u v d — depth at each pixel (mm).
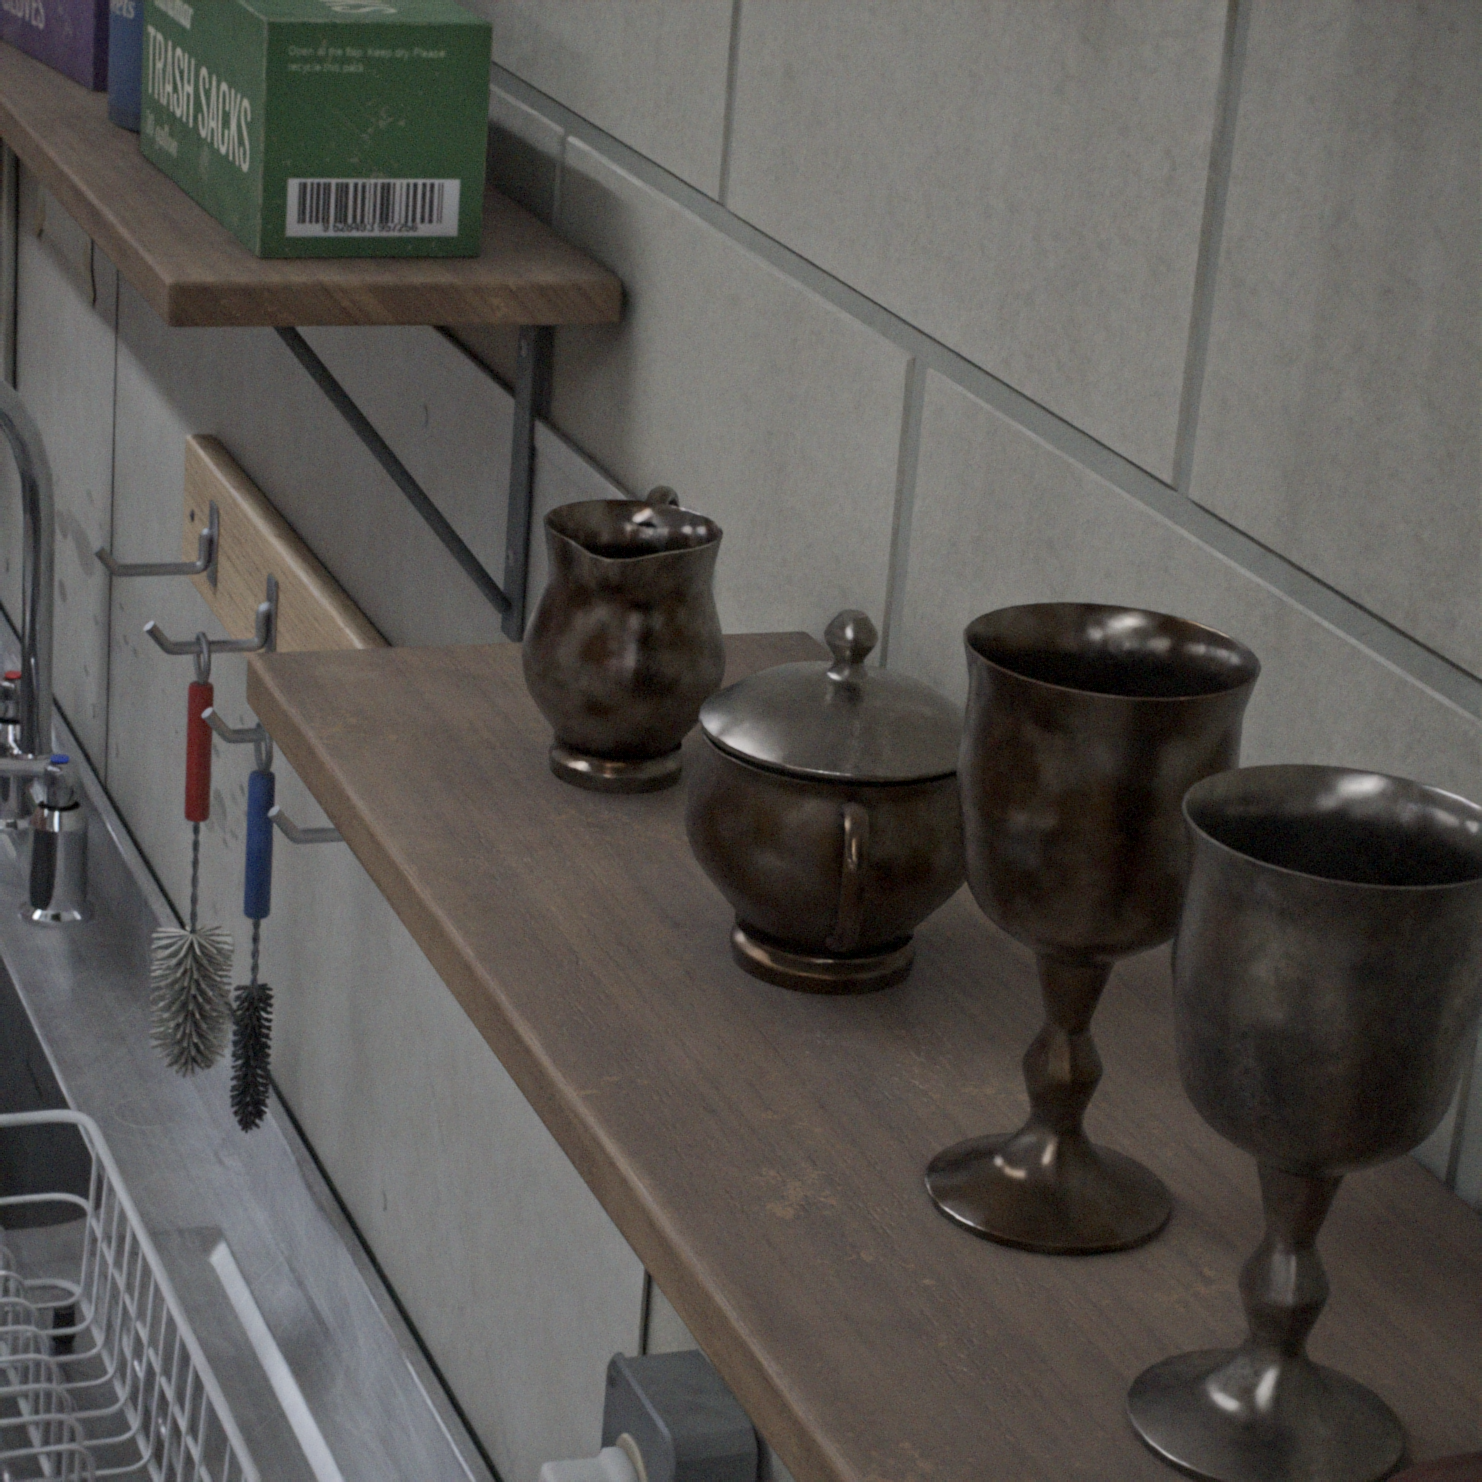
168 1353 2072
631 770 1224
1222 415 1106
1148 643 951
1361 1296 931
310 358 1667
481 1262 1860
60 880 2598
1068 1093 948
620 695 1201
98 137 1778
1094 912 908
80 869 2605
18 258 2925
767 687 1074
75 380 2732
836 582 1394
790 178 1418
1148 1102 1030
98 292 2638
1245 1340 858
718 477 1506
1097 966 935
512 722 1282
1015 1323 903
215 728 1968
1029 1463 841
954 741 1065
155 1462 1913
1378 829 848
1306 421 1060
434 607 1882
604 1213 1674
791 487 1432
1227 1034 805
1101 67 1169
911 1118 1008
